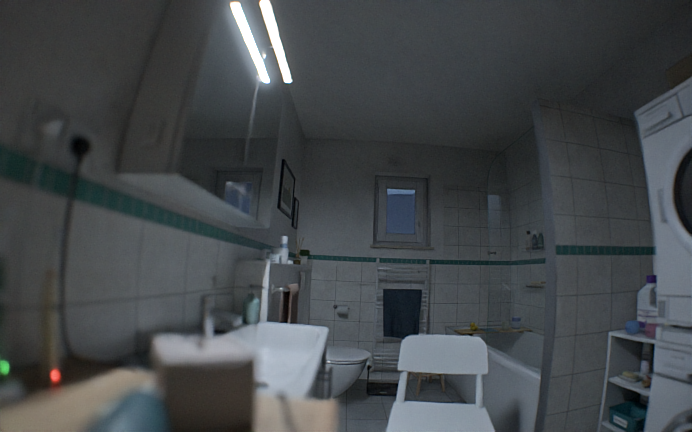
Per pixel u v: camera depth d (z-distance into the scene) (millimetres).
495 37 1561
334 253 3065
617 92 1534
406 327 2822
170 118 591
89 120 476
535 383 1315
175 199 808
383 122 2825
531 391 1349
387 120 2780
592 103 1797
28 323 339
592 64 1589
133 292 641
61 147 408
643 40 1238
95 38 444
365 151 3242
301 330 1248
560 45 1502
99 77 481
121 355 575
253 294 1239
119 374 405
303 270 2480
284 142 2297
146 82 608
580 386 1179
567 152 1375
